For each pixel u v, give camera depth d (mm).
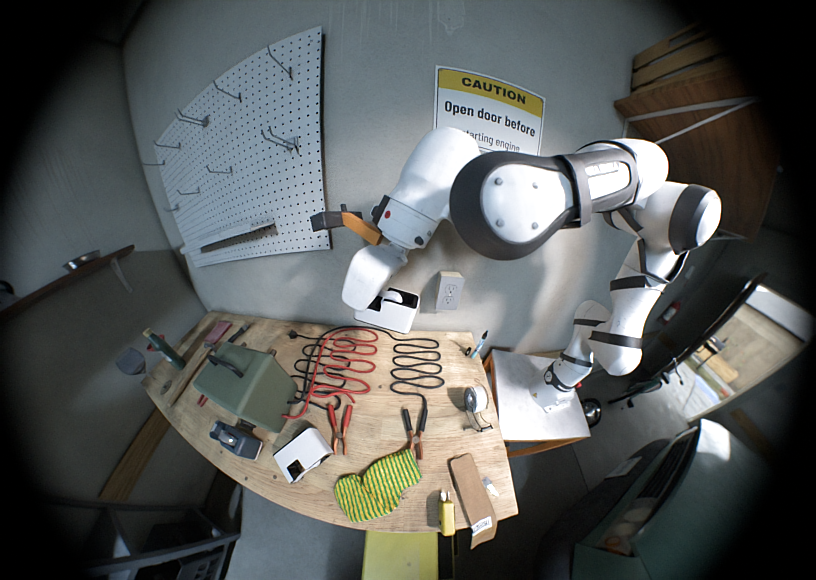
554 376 347
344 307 559
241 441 178
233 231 266
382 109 206
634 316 133
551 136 180
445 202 183
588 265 377
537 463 607
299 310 581
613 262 341
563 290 460
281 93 137
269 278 491
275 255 436
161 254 305
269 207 321
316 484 192
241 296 552
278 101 149
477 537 109
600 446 484
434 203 179
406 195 174
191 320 526
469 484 199
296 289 519
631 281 135
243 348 285
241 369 239
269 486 158
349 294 199
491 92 151
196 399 244
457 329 602
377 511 152
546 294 479
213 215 302
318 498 168
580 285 435
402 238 203
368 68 136
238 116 142
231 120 142
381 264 189
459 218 118
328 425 313
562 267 404
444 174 150
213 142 161
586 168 56
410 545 175
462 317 564
